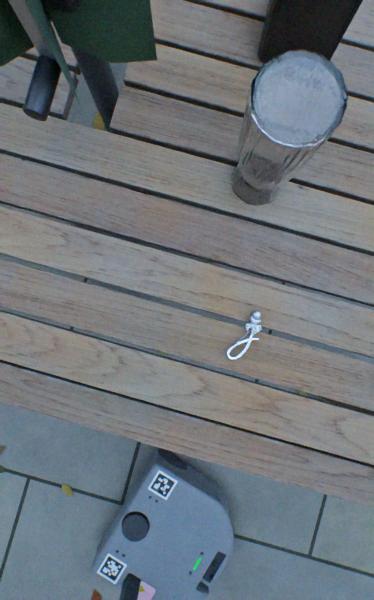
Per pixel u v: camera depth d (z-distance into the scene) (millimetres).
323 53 507
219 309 523
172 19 537
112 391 520
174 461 1182
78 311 523
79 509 1241
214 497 1097
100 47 428
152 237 526
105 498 1242
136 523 1066
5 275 525
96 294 524
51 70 392
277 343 521
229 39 536
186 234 527
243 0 537
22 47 437
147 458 1246
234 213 529
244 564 1234
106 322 523
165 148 530
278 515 1239
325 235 526
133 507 1084
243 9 537
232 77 533
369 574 1233
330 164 529
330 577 1232
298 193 528
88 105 1284
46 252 525
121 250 525
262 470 515
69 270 525
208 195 528
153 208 528
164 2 537
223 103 532
